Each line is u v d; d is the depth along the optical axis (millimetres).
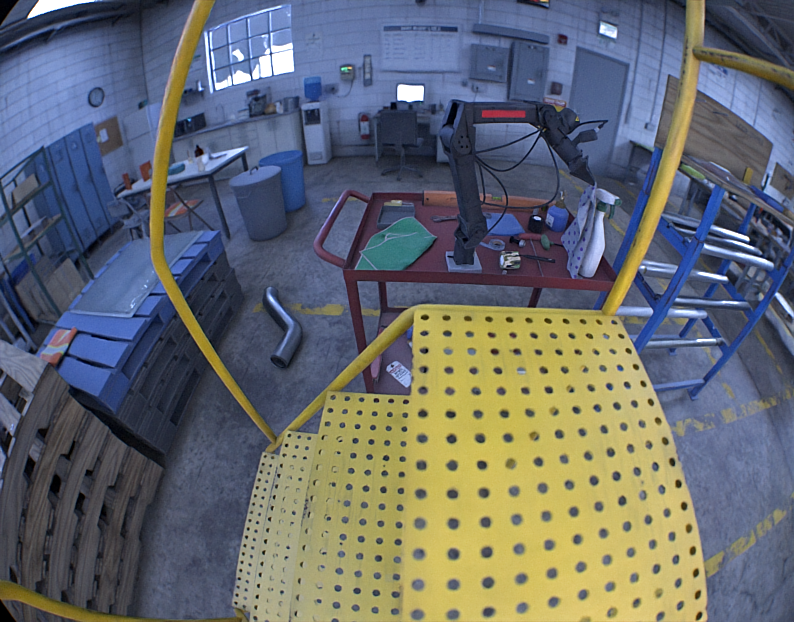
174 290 475
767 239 1700
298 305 1965
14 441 269
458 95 3858
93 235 2671
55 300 1527
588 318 474
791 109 2043
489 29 3002
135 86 2861
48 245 2021
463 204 757
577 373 393
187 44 200
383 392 1337
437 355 418
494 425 342
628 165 4192
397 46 3337
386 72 3632
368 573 388
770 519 657
